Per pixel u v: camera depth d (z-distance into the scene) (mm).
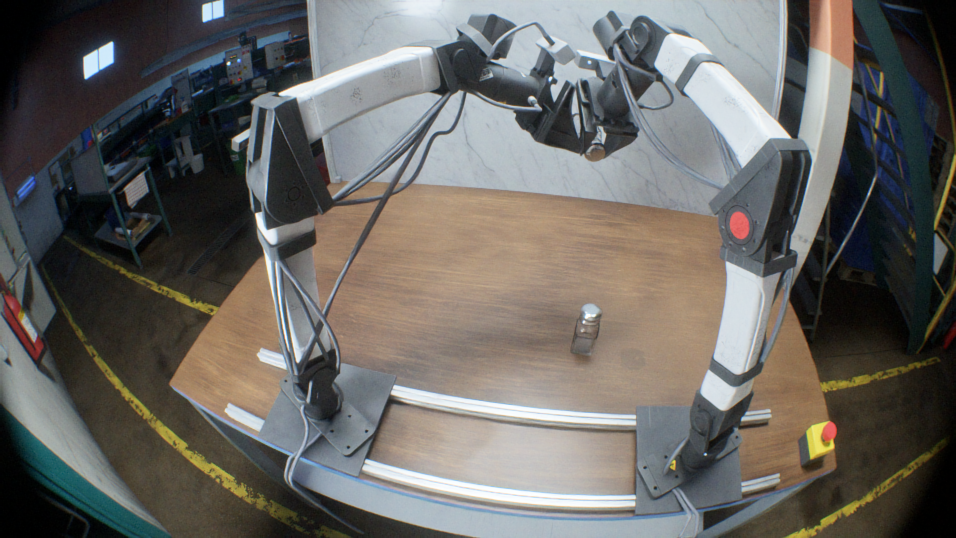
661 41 347
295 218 348
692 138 936
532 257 904
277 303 372
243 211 2920
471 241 956
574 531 895
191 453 1156
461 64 422
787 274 316
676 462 447
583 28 826
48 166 2365
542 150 1067
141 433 1122
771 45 673
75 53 2070
